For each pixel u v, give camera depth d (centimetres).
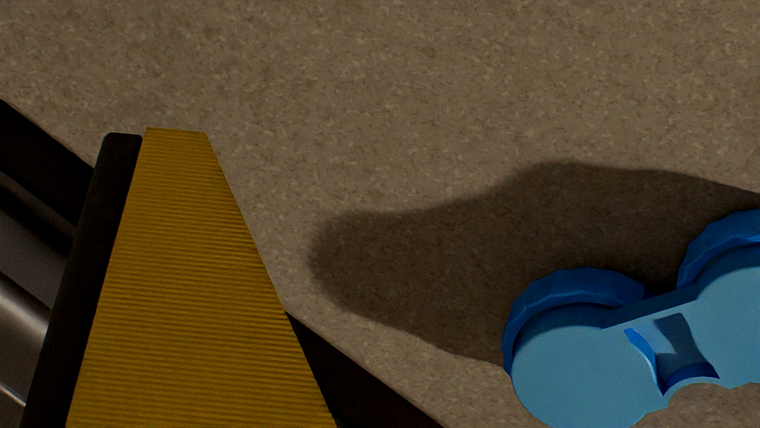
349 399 50.3
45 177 48.5
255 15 31.1
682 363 31.6
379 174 32.3
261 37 31.3
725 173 30.6
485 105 31.0
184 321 8.2
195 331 8.1
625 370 31.4
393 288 33.6
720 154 30.4
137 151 9.5
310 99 31.8
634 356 31.2
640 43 29.6
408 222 32.7
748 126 30.0
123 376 7.8
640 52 29.7
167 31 31.7
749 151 30.2
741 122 30.0
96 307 8.4
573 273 31.9
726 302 30.2
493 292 33.1
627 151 30.8
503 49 30.3
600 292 31.4
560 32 29.9
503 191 31.8
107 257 8.7
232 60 31.7
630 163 30.9
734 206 30.9
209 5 31.2
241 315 8.3
